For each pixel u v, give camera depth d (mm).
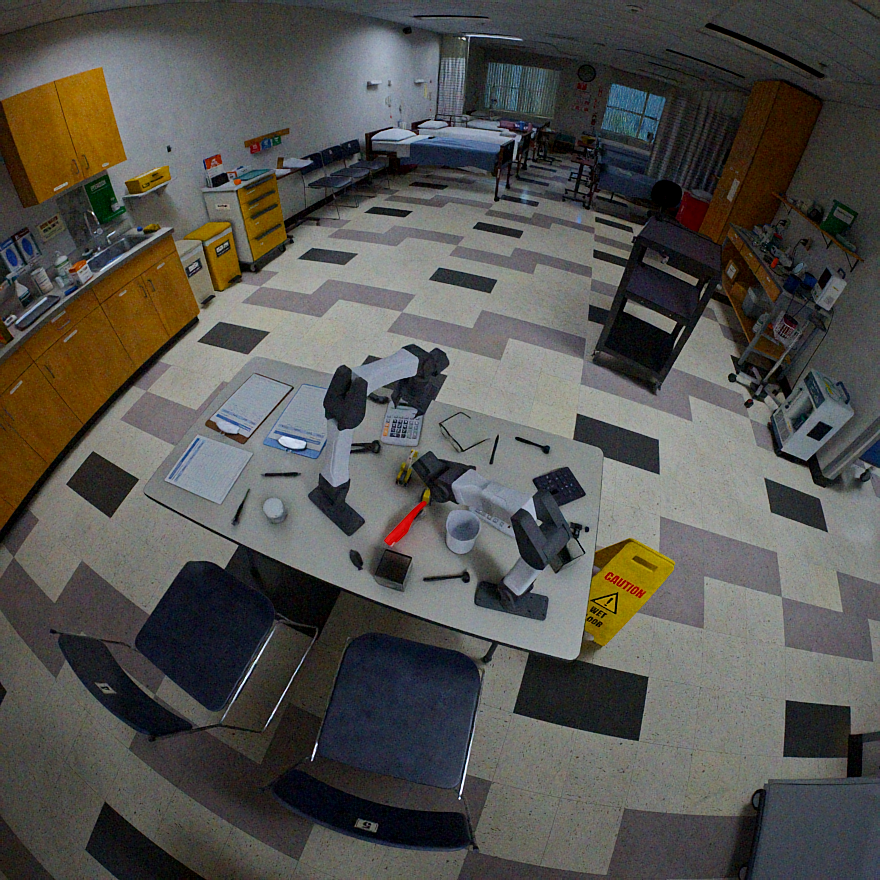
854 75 1072
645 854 1001
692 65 3451
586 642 1604
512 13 3007
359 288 3287
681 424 2491
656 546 1912
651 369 2524
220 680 1039
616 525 1985
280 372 1497
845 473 2320
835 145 2001
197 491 1135
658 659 1544
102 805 919
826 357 2306
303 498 1157
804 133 2385
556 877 974
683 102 4106
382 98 4844
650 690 1456
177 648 1081
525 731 1364
